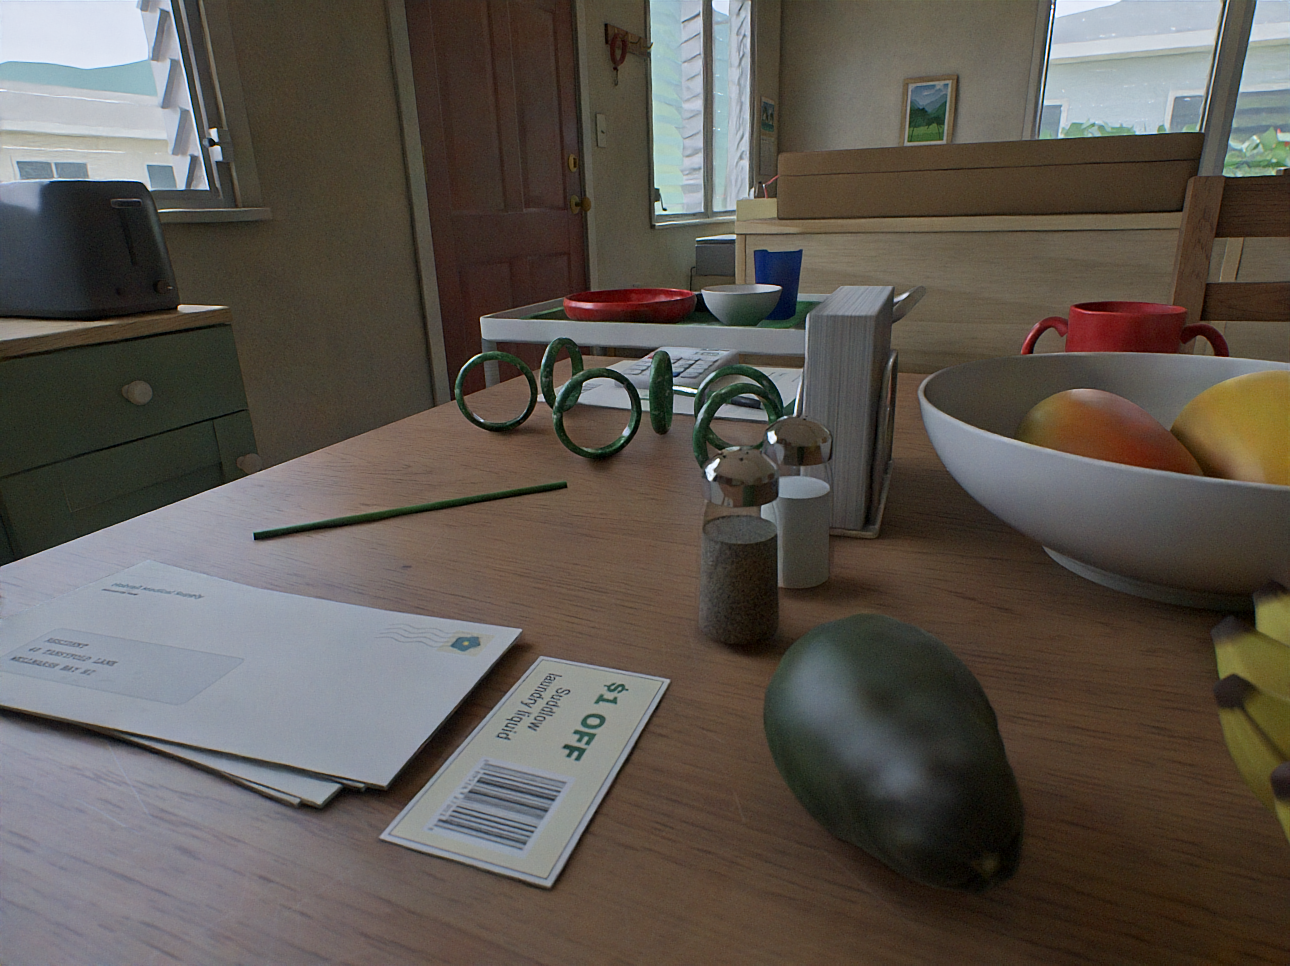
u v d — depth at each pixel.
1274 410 0.369
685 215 3.864
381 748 0.281
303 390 1.840
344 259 1.908
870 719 0.209
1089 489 0.317
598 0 2.857
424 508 0.515
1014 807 0.187
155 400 1.155
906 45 4.650
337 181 1.862
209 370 1.229
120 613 0.382
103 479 1.100
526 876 0.231
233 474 1.289
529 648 0.352
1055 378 0.519
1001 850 0.182
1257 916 0.213
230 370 1.263
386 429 0.712
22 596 0.415
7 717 0.314
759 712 0.303
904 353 1.428
